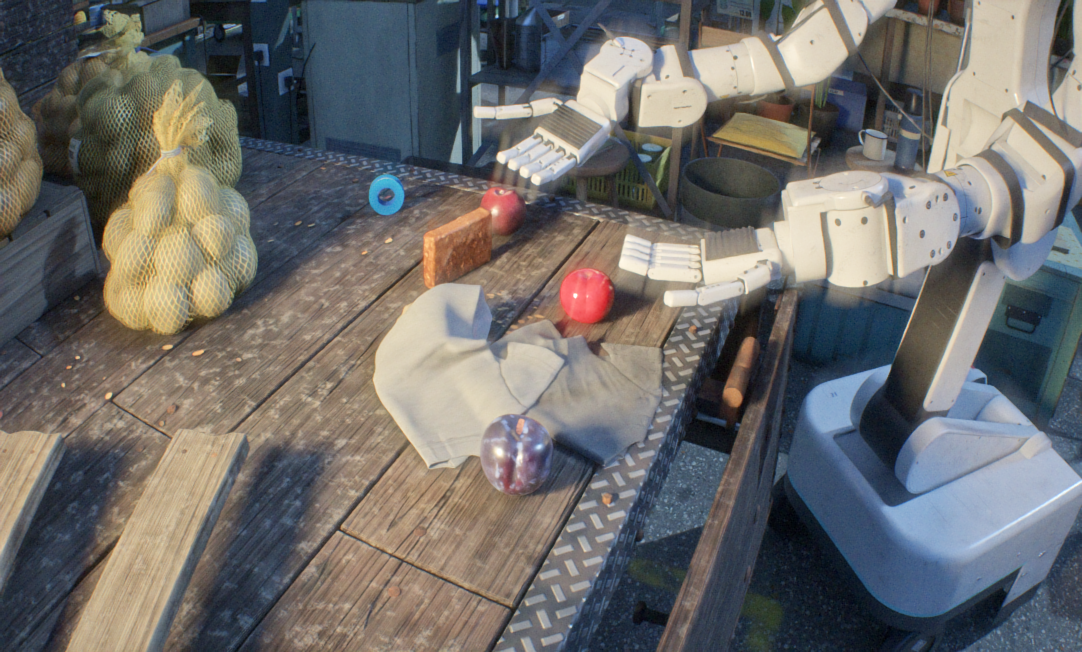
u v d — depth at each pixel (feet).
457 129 10.303
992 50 3.162
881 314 6.830
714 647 2.635
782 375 3.189
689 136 12.721
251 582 1.786
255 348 2.621
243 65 17.003
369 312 2.831
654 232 3.411
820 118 12.357
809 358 7.393
